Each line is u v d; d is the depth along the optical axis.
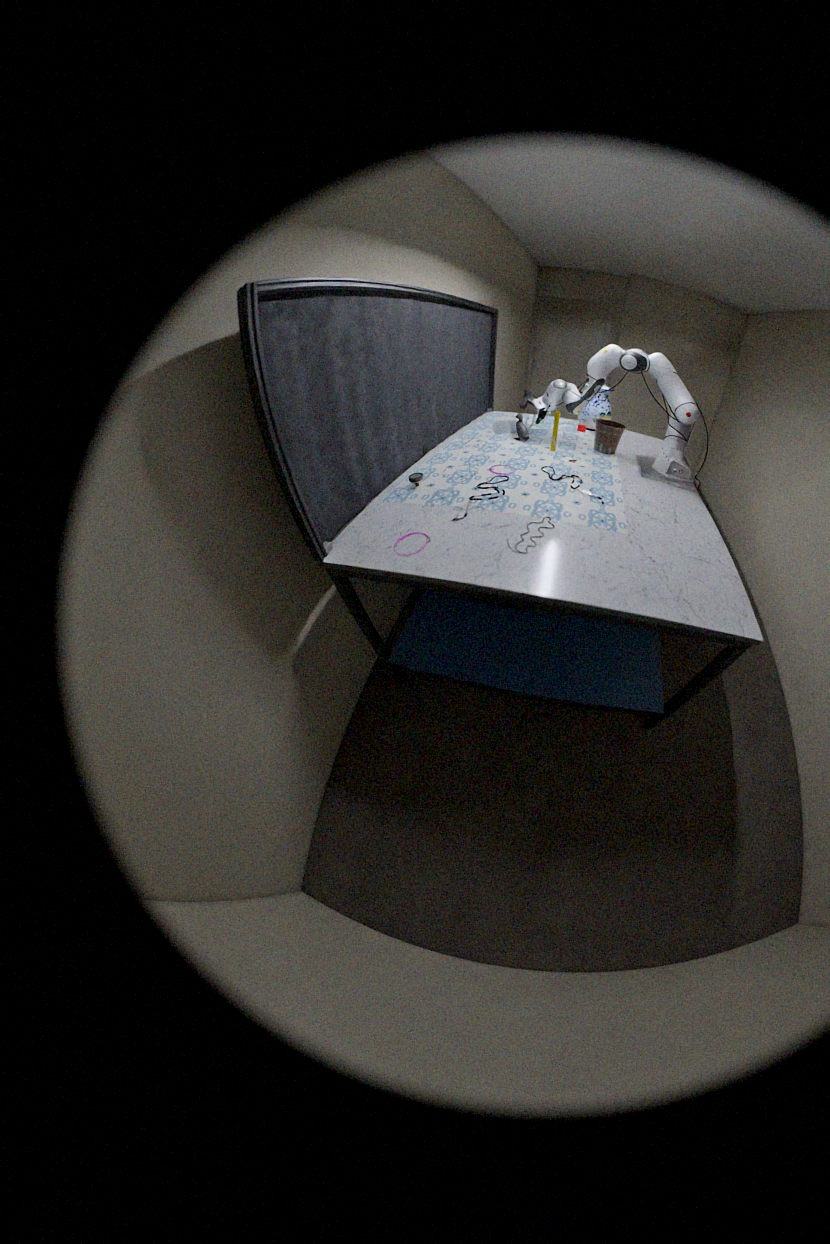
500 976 0.526
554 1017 0.313
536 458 1.167
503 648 1.238
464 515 0.822
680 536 0.906
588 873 0.898
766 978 0.291
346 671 1.109
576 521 0.869
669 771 1.192
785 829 0.975
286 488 0.471
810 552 1.387
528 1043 0.191
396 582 0.712
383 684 1.296
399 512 0.825
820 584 1.291
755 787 1.136
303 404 0.421
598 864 0.924
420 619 1.277
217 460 0.315
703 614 0.692
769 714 1.406
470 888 0.813
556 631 1.322
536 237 0.933
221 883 0.246
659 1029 0.211
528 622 1.336
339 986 0.208
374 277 0.405
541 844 0.964
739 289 1.024
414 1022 0.189
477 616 1.324
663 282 1.506
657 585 0.734
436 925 0.684
